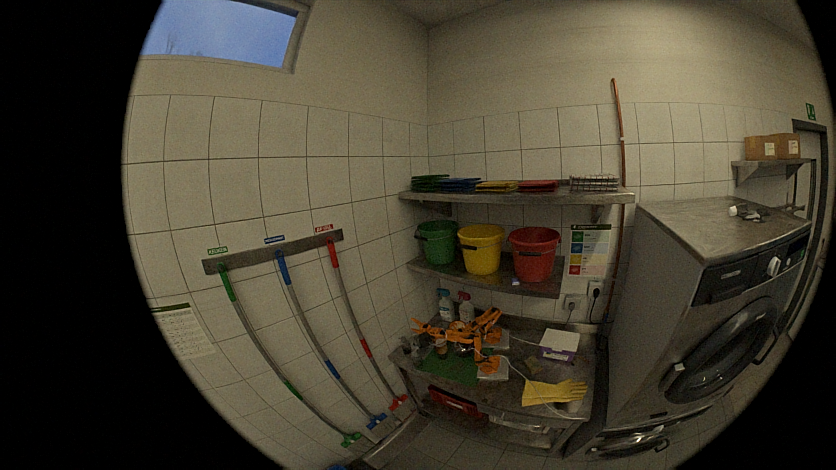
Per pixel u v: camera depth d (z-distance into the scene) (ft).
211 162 0.823
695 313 0.667
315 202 2.061
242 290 0.913
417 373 2.168
